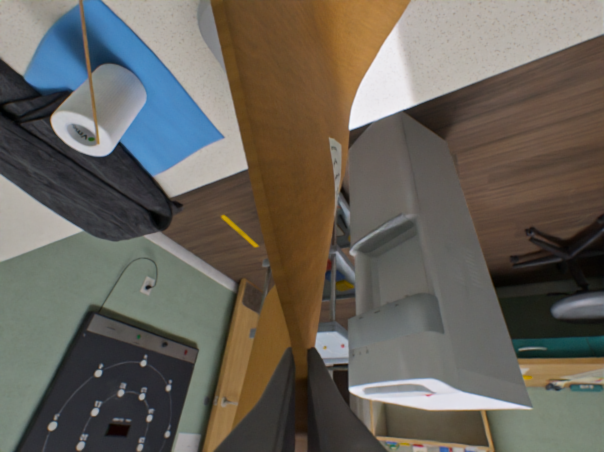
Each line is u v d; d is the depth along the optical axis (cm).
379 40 22.5
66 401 146.5
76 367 153.2
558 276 222.4
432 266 79.0
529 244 192.8
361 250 107.2
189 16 22.7
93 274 174.8
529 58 23.0
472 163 143.2
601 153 132.4
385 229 95.8
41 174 34.4
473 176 149.9
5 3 23.1
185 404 209.2
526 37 21.9
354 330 88.0
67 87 28.6
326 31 19.8
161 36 24.1
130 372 176.3
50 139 31.6
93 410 155.0
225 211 192.5
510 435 194.1
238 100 7.1
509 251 201.3
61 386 146.0
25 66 27.2
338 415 5.8
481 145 134.5
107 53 25.5
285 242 8.0
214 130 31.1
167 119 30.5
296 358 7.8
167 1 22.0
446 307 73.5
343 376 524.3
